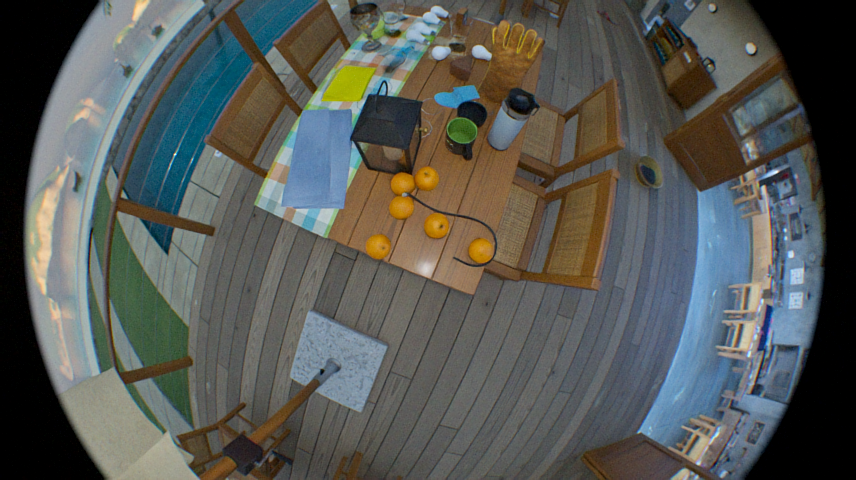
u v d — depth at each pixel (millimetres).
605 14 1978
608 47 1852
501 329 1442
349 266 1488
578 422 1325
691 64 1026
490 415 1358
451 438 1332
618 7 2168
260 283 1465
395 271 1487
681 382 1304
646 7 1843
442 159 791
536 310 1457
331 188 773
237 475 569
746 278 1439
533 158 1112
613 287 1473
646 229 1534
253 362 1384
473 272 745
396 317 1450
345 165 784
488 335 1437
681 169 1633
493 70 678
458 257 751
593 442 1279
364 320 1446
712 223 1560
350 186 778
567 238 834
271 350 1403
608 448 1193
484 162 791
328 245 1504
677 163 1640
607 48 1839
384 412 1361
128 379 441
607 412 1325
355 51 862
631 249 1511
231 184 1560
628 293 1466
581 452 1268
